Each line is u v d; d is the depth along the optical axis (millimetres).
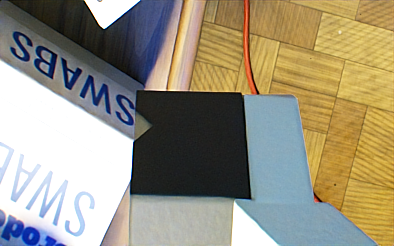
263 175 86
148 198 83
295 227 80
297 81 1213
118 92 423
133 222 83
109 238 467
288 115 94
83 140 402
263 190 84
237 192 84
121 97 422
